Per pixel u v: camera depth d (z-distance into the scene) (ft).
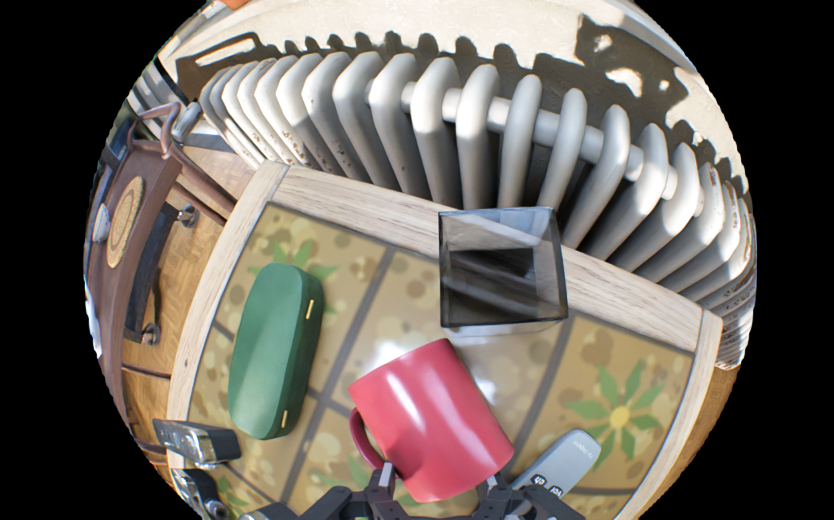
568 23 0.756
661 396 0.682
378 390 0.599
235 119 1.433
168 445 0.617
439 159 1.232
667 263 1.061
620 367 0.751
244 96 1.240
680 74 0.582
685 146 0.738
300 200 1.100
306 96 1.100
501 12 0.853
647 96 0.845
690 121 0.763
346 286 0.967
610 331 0.793
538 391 0.781
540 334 0.831
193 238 3.991
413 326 0.897
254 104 1.318
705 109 0.607
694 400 0.624
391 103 1.047
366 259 0.985
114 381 0.794
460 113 0.922
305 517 0.326
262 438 0.713
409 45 1.205
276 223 1.091
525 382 0.796
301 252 1.033
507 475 0.711
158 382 3.326
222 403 0.901
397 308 0.921
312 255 1.022
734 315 0.939
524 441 0.739
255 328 0.810
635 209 0.897
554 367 0.794
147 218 1.068
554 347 0.812
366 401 0.612
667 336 0.740
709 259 0.838
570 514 0.311
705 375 0.640
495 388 0.805
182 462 0.822
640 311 0.786
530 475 0.651
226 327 0.993
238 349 0.798
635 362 0.744
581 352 0.792
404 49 1.240
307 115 1.322
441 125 1.113
